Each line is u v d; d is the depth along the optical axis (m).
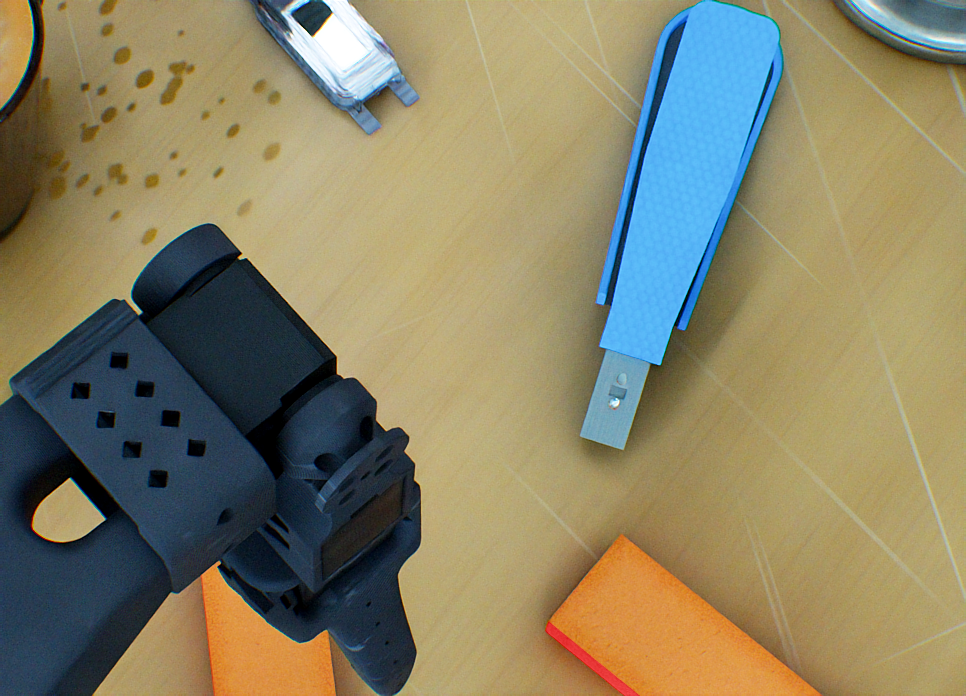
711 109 0.782
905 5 0.859
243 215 0.836
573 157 0.848
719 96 0.781
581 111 0.854
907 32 0.858
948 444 0.822
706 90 0.781
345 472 0.537
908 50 0.862
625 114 0.854
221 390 0.539
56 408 0.533
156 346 0.539
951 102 0.862
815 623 0.801
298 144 0.845
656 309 0.791
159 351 0.538
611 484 0.812
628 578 0.790
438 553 0.802
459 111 0.852
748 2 0.870
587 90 0.857
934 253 0.844
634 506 0.810
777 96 0.859
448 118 0.851
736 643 0.785
